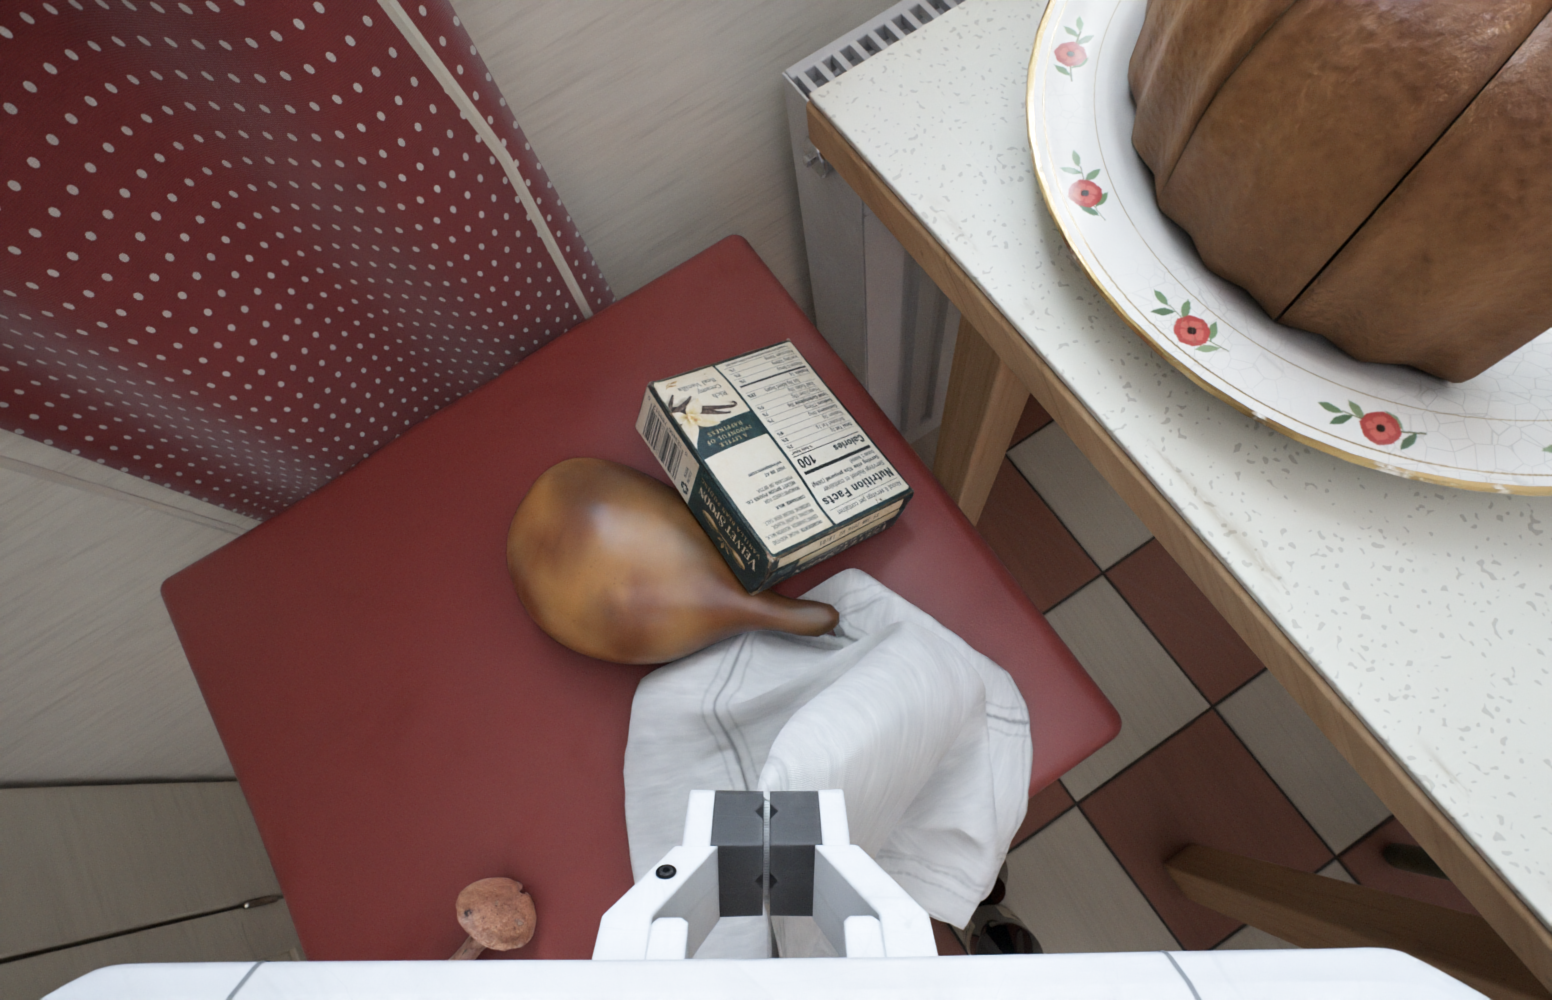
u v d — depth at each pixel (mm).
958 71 332
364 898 387
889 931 123
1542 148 188
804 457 375
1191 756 936
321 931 387
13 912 610
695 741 368
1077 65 301
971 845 351
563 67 423
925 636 332
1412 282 223
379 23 302
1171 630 980
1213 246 263
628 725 398
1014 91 326
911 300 635
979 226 309
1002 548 1031
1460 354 240
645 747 376
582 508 376
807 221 588
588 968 109
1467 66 190
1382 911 540
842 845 142
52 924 629
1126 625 987
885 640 320
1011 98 325
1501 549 255
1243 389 257
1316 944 614
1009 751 376
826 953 366
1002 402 577
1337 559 259
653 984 106
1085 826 926
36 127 291
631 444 443
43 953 623
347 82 305
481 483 444
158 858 748
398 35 311
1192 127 247
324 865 395
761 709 361
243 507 546
